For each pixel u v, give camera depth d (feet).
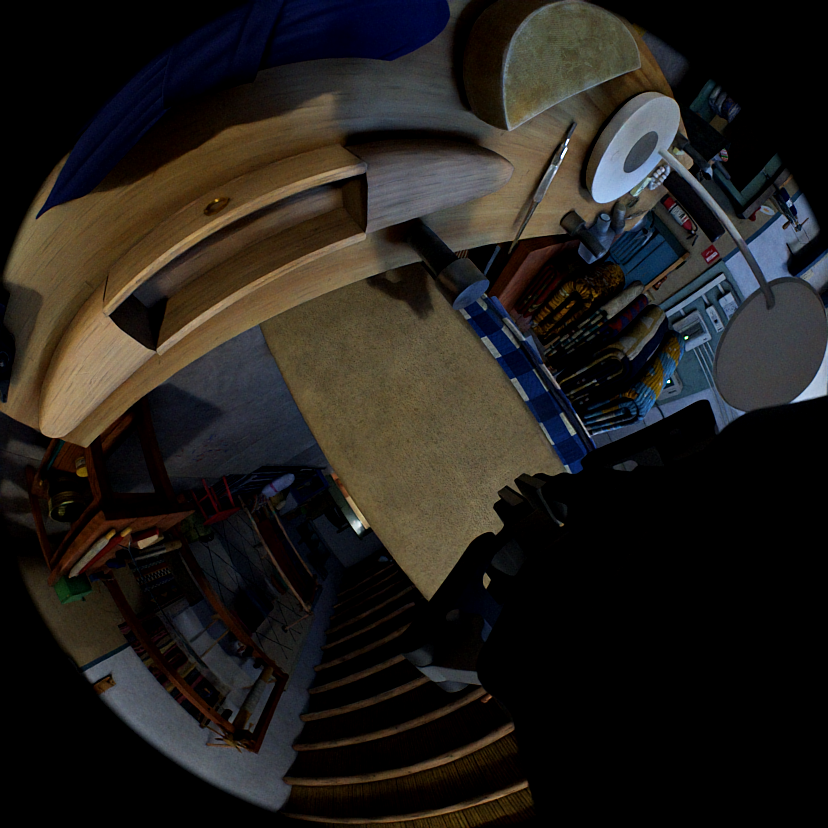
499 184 0.399
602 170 0.489
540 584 0.169
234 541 10.292
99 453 1.054
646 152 0.415
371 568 19.995
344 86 0.165
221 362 2.932
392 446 1.115
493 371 1.277
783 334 0.243
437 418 1.175
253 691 2.981
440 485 1.104
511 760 1.565
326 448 1.096
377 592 14.650
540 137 0.380
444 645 0.173
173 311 0.284
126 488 3.066
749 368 0.420
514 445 1.199
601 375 1.642
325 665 8.106
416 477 1.098
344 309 1.242
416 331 1.267
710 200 0.356
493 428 1.203
